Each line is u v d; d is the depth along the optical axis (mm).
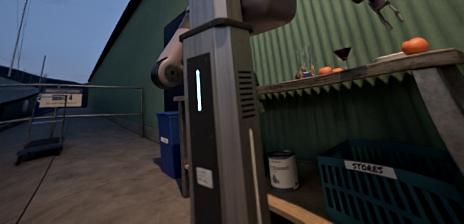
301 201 829
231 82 403
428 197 534
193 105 436
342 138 1174
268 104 1722
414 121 923
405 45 571
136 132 4697
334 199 708
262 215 332
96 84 16099
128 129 5388
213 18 478
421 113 899
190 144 418
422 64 507
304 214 741
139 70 5134
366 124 1088
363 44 1203
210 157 368
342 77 690
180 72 665
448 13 891
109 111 8678
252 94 426
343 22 1338
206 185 357
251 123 395
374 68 607
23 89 10485
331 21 1410
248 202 322
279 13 569
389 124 991
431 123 873
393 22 1076
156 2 4769
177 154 1903
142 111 4344
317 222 693
